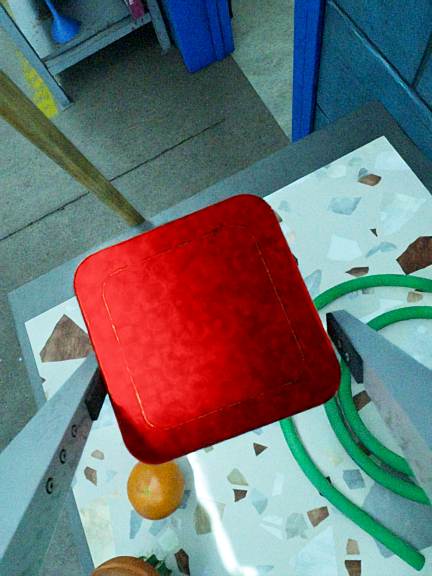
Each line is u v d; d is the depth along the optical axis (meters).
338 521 0.398
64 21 1.613
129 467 0.457
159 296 0.129
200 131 1.644
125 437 0.125
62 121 1.823
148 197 1.604
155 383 0.125
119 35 1.662
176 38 1.723
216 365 0.124
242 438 0.440
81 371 0.133
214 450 0.443
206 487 0.433
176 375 0.125
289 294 0.124
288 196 0.513
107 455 0.466
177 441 0.123
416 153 0.495
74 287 0.133
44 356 0.521
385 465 0.404
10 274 1.638
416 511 0.387
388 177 0.492
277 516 0.411
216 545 0.415
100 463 0.465
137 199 1.612
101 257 0.133
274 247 0.127
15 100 0.254
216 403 0.122
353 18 0.497
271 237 0.127
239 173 0.540
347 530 0.395
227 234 0.129
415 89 0.459
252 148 1.567
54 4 1.714
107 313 0.131
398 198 0.481
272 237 0.127
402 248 0.463
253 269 0.126
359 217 0.485
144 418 0.125
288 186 0.517
